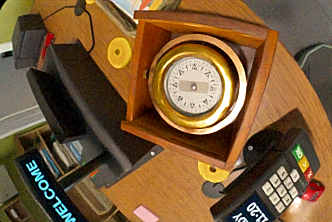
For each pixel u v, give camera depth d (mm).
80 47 386
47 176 190
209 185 354
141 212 486
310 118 229
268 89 252
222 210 176
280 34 871
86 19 366
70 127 281
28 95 1386
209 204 374
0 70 1161
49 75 321
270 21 872
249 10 224
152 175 421
